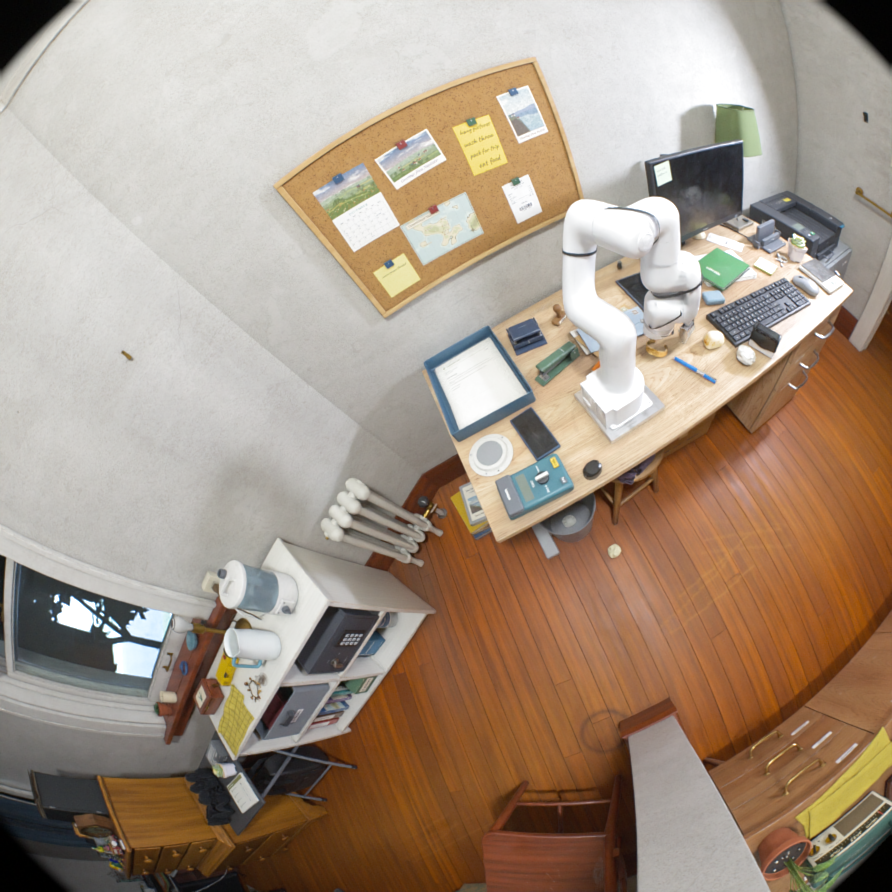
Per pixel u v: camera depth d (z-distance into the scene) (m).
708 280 0.773
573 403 0.838
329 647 1.009
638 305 0.871
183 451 0.788
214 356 0.779
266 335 0.861
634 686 0.973
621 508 1.339
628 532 1.280
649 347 0.778
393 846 0.881
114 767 0.530
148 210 0.442
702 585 1.030
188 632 0.951
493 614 1.378
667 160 0.523
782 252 0.676
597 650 1.115
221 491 0.923
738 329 0.671
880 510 0.621
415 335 1.052
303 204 0.613
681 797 0.307
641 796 0.391
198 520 0.879
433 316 1.017
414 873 0.745
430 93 0.471
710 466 1.212
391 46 0.356
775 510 0.976
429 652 1.410
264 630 0.948
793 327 0.592
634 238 0.385
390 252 0.794
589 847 0.426
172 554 0.823
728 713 0.715
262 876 0.777
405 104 0.483
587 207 0.429
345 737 1.326
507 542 1.508
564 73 0.459
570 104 0.542
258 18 0.187
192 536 0.873
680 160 0.521
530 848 0.489
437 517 1.730
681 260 0.453
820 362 1.033
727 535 1.058
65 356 0.431
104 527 0.618
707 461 1.227
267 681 0.846
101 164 0.273
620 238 0.398
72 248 0.341
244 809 0.656
